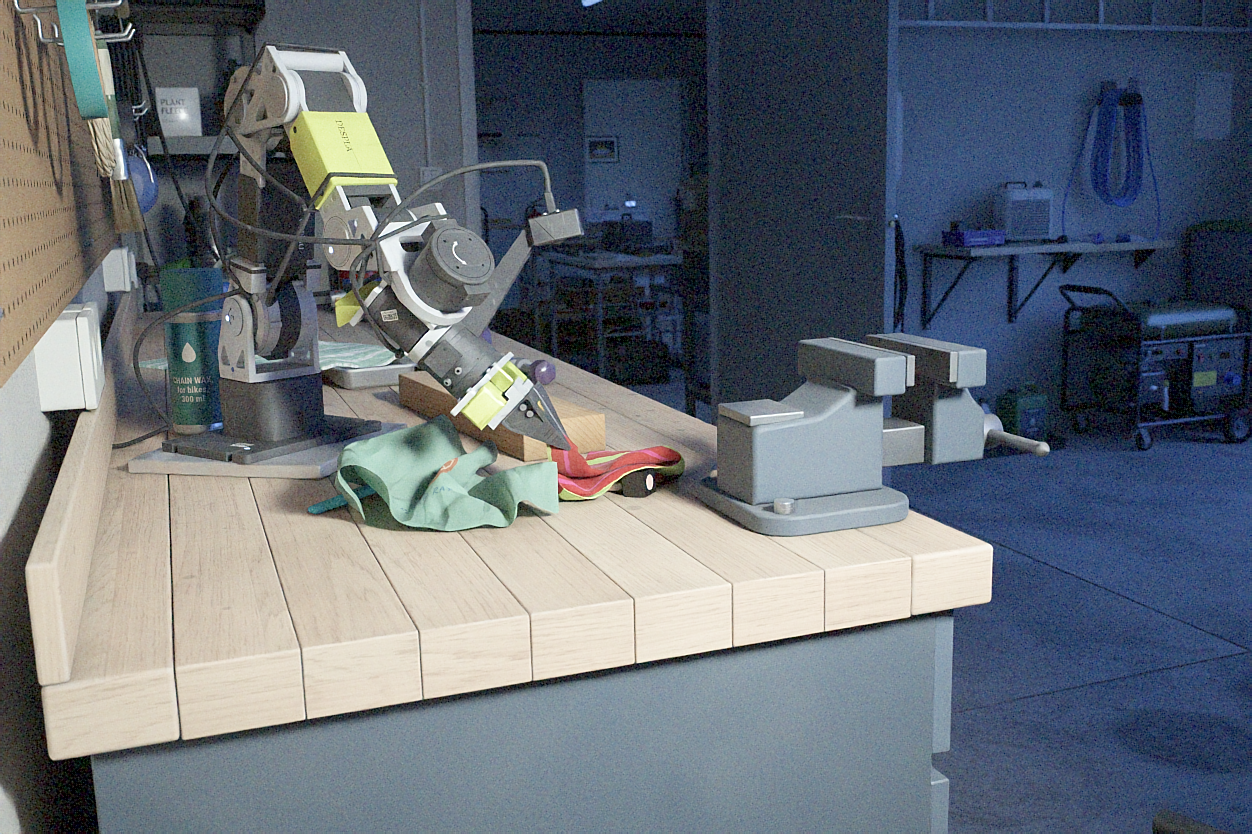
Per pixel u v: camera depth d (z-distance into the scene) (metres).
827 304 4.225
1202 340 5.043
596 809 0.829
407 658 0.743
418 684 0.749
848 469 0.965
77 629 0.744
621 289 8.407
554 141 10.842
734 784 0.865
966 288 5.242
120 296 3.058
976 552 0.881
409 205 4.358
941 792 0.936
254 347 1.185
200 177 4.101
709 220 4.982
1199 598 3.338
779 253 4.448
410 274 0.993
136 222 1.328
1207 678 2.819
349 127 1.080
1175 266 5.622
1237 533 3.913
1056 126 5.266
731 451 0.971
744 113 4.552
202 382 1.342
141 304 3.208
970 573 0.882
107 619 0.777
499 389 1.016
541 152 10.818
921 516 0.962
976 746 2.516
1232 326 5.134
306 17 4.134
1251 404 5.305
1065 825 2.206
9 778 0.739
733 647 0.846
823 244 4.209
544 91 10.736
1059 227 5.359
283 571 0.864
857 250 4.048
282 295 1.183
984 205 5.204
